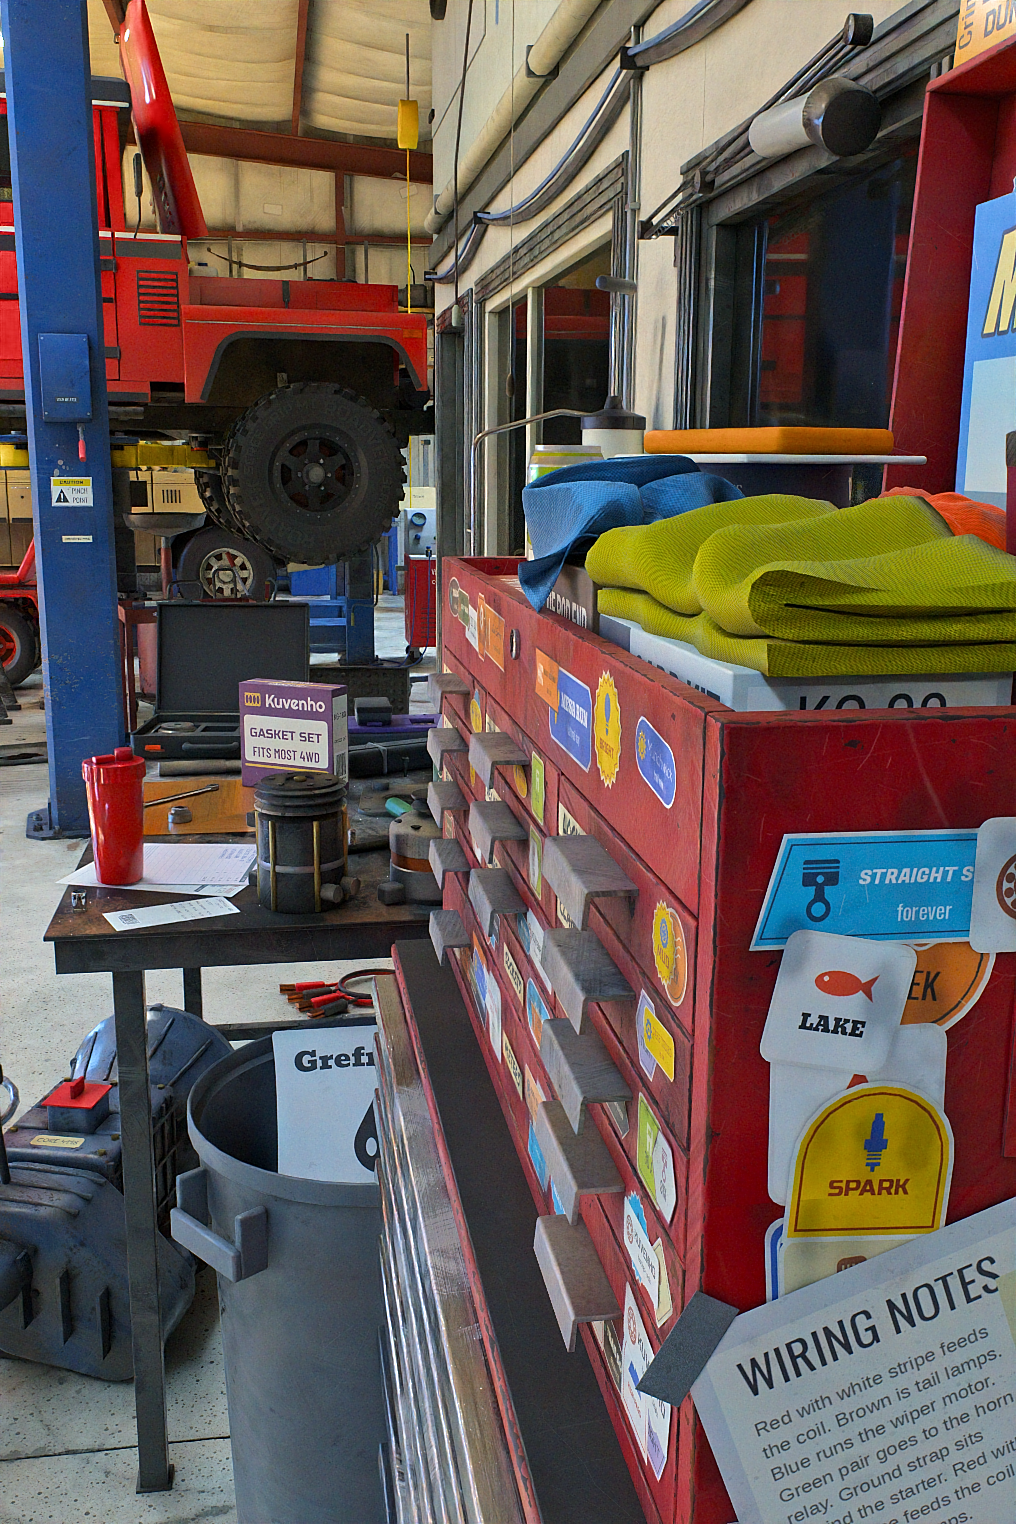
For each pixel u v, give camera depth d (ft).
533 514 3.112
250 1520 5.969
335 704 8.433
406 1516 4.203
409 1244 3.597
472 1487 2.440
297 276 50.851
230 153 49.481
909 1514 2.038
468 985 4.250
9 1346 7.578
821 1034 1.853
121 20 38.803
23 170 16.778
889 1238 1.937
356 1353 5.459
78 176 16.969
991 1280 1.976
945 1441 2.021
